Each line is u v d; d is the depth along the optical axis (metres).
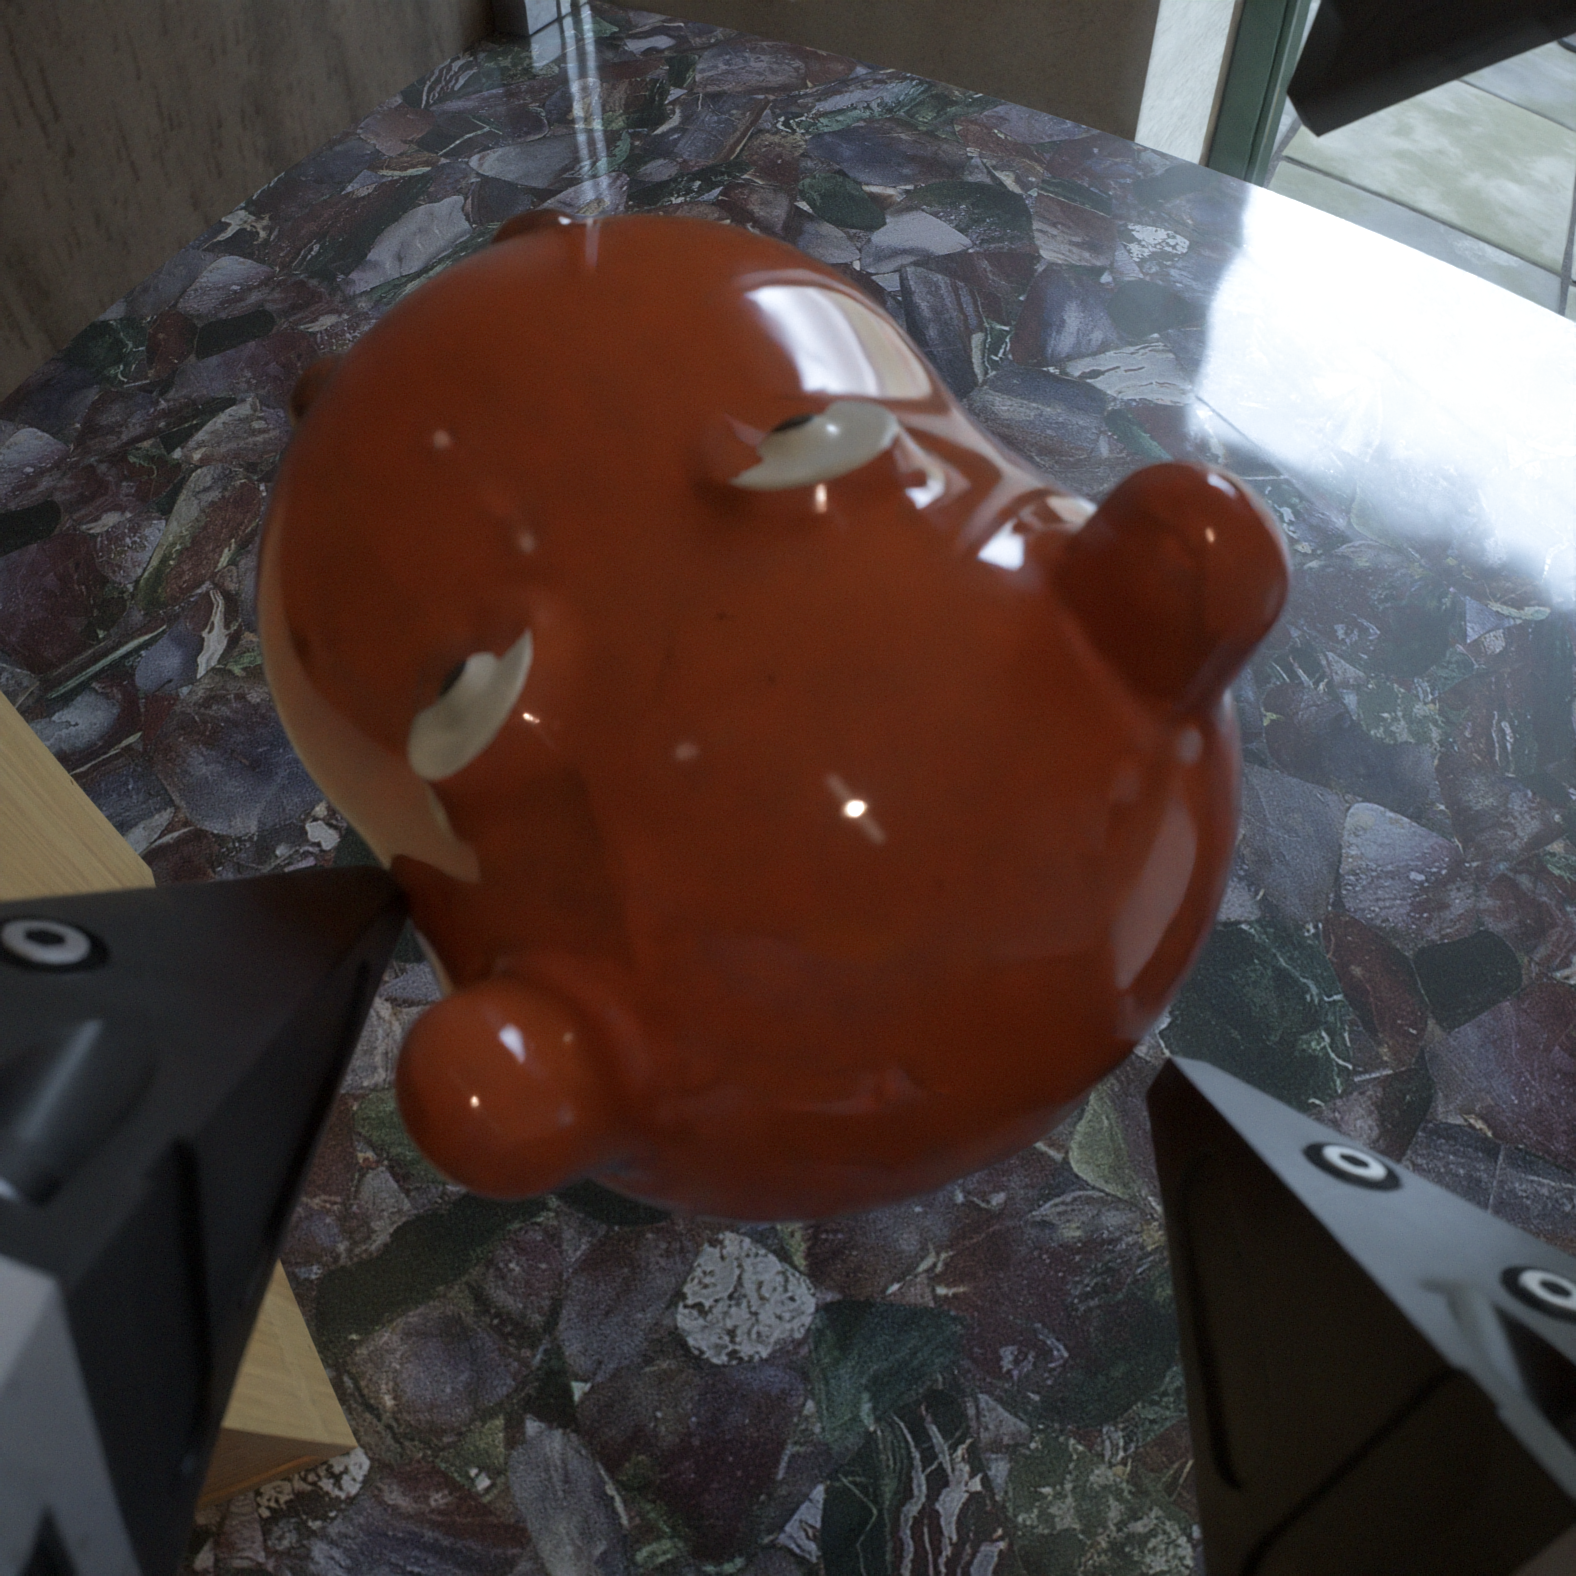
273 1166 0.072
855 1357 0.316
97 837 0.342
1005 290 0.547
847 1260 0.330
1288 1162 0.090
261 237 0.578
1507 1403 0.058
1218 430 0.501
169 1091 0.057
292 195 0.598
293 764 0.412
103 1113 0.056
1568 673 0.438
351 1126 0.347
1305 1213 0.082
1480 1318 0.070
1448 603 0.455
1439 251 1.963
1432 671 0.437
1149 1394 0.309
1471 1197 0.335
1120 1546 0.287
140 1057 0.060
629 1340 0.318
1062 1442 0.303
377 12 0.606
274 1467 0.283
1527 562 0.468
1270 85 1.592
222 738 0.418
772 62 0.663
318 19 0.573
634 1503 0.294
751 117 0.628
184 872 0.390
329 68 0.599
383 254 0.564
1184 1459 0.299
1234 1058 0.361
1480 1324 0.070
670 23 0.693
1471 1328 0.069
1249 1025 0.366
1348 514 0.478
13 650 0.439
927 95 0.643
